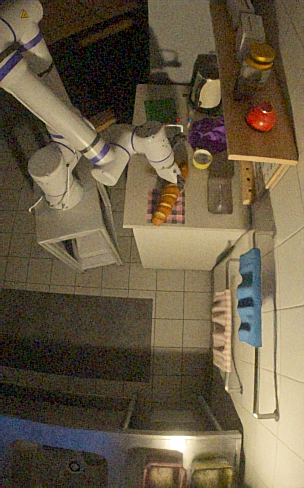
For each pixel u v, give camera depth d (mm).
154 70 1380
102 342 1914
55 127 814
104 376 1847
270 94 780
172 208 1231
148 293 2020
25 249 2119
